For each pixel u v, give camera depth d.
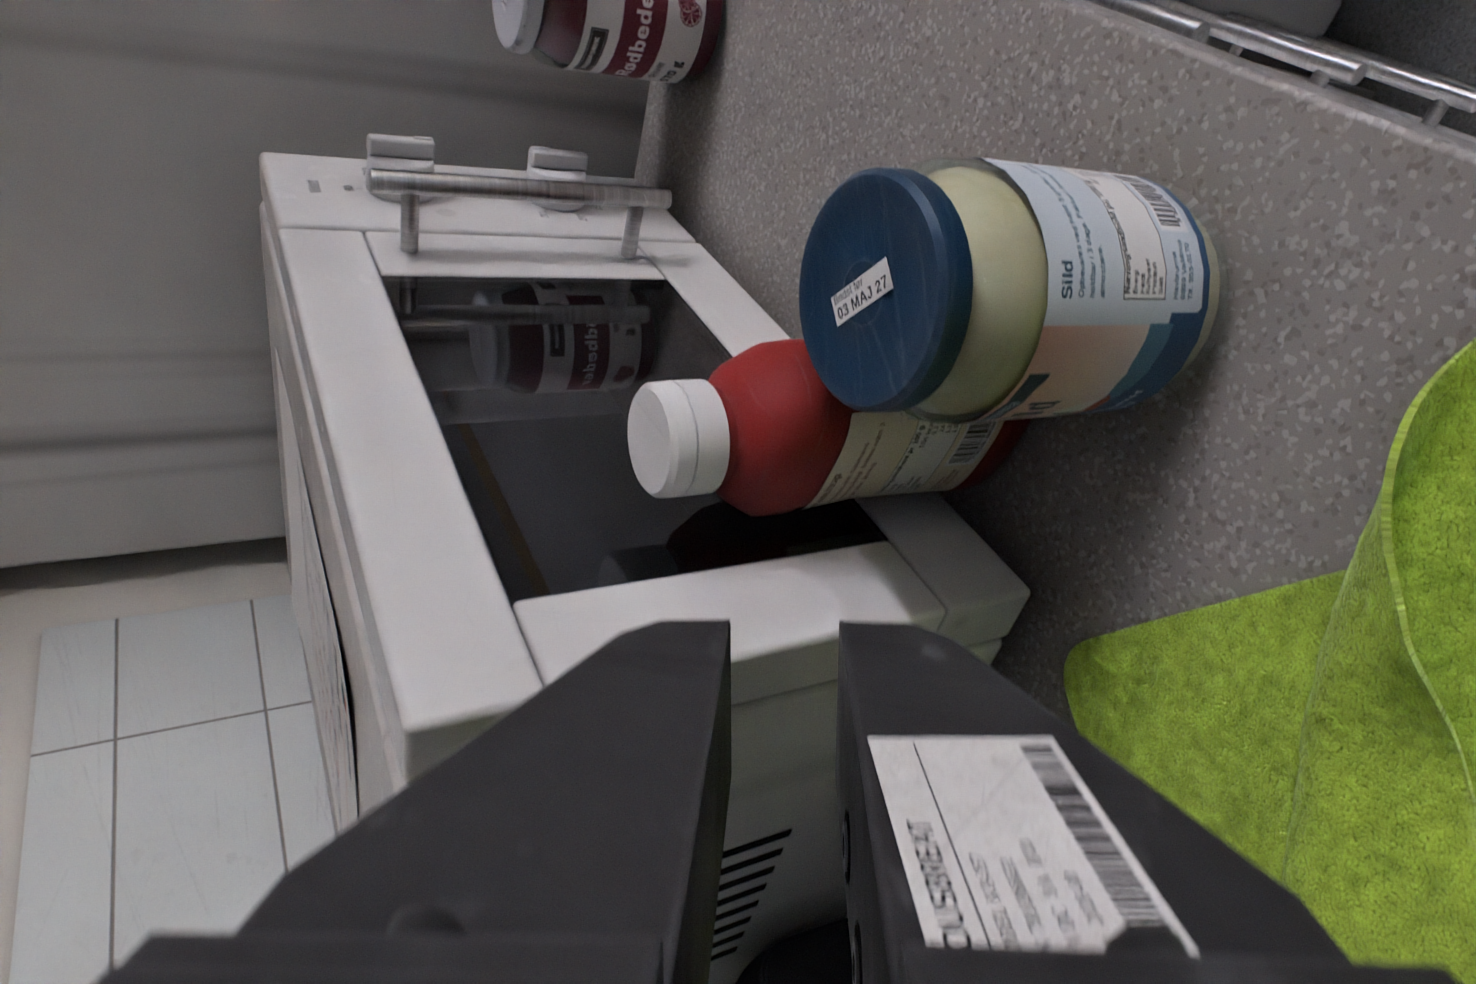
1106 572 0.367
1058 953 0.057
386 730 0.292
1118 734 0.367
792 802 0.403
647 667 0.114
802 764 0.384
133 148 0.602
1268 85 0.291
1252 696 0.315
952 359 0.259
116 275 0.644
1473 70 0.978
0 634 0.727
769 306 0.568
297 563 0.605
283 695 0.738
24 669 0.708
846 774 0.110
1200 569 0.331
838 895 0.508
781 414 0.323
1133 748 0.361
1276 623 0.305
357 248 0.482
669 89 0.653
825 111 0.496
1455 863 0.257
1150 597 0.350
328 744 0.525
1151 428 0.342
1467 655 0.255
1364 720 0.273
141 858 0.611
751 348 0.343
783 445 0.326
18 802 0.627
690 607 0.324
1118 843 0.078
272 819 0.654
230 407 0.742
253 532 0.824
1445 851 0.259
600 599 0.317
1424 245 0.259
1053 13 0.360
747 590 0.339
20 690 0.693
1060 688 0.395
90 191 0.606
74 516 0.739
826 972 0.446
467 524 0.331
